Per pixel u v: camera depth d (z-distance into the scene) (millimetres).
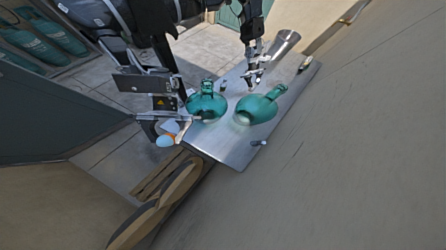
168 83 181
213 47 1975
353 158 188
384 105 215
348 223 138
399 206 119
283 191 249
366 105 247
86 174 1109
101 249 650
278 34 655
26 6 1165
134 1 267
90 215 786
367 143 189
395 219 115
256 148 518
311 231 160
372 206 133
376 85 268
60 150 1003
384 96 229
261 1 339
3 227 538
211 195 585
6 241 506
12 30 1148
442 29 240
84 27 267
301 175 244
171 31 368
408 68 234
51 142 885
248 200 320
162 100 221
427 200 109
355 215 139
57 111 734
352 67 426
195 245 360
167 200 614
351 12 1300
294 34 649
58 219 674
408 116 172
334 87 420
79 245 617
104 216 829
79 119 879
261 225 229
